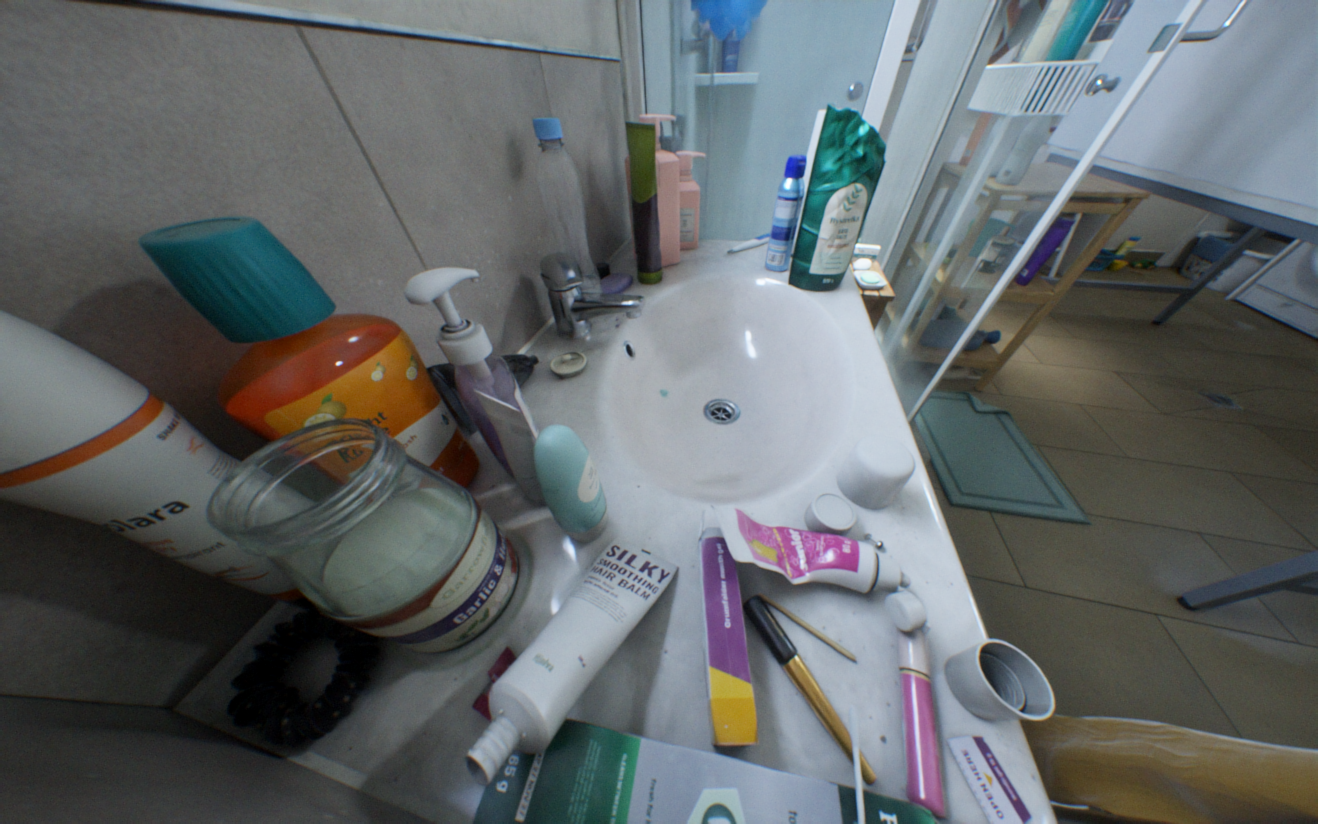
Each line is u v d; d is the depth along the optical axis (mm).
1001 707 171
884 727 189
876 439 276
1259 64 919
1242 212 918
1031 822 164
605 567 234
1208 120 1011
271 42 198
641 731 190
